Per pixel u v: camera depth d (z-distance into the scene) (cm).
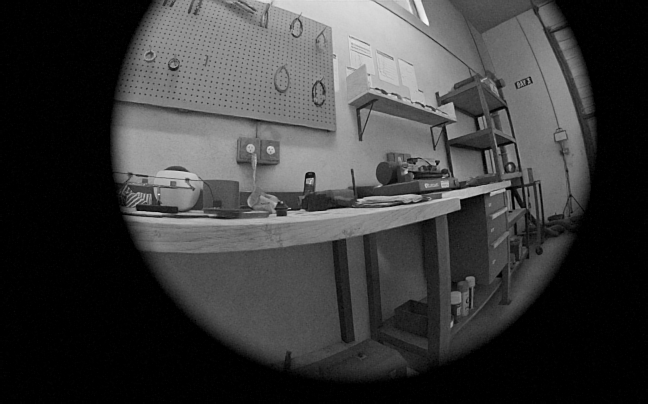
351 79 131.7
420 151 170.9
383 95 126.1
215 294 67.2
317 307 91.2
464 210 120.8
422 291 136.1
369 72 156.7
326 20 144.3
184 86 77.4
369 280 104.8
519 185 214.7
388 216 45.2
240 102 92.3
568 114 306.2
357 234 39.5
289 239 31.8
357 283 108.3
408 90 182.2
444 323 53.9
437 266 58.4
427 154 176.0
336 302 97.8
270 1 119.0
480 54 392.1
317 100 118.6
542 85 350.5
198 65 82.8
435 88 214.9
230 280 73.0
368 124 143.0
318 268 98.2
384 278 119.8
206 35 87.2
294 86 111.8
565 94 311.2
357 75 127.5
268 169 97.1
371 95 122.9
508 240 128.1
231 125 91.1
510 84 407.6
